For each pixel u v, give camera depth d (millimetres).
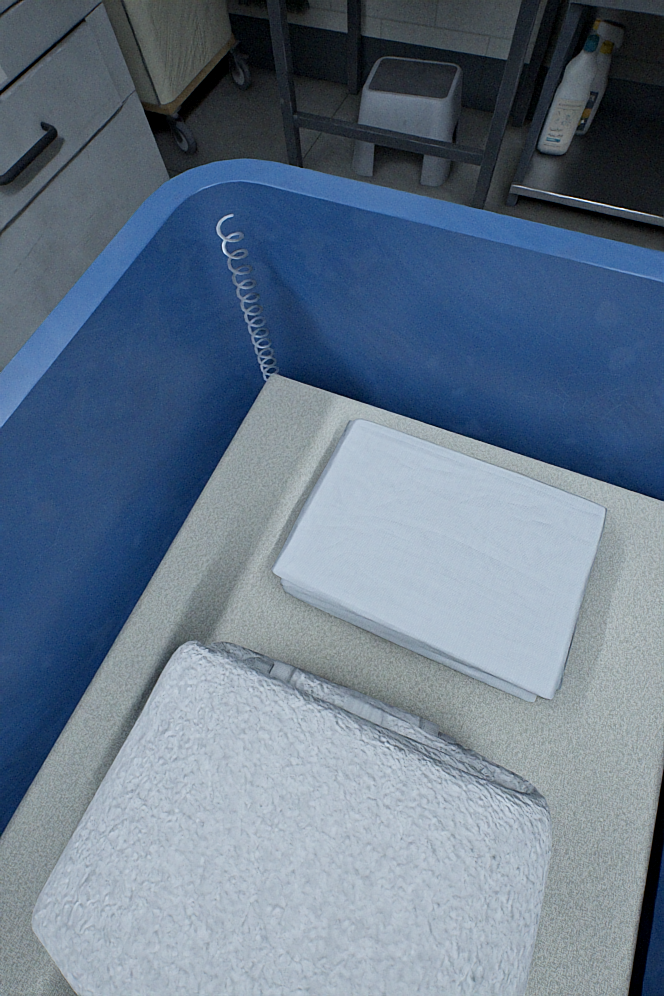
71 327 283
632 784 333
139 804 218
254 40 1727
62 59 1045
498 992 187
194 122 1691
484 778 219
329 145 1606
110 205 1320
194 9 1411
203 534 420
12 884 326
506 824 204
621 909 306
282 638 382
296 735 221
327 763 216
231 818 209
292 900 197
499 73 1528
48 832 337
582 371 360
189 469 461
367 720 235
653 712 349
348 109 1679
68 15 1037
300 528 361
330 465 381
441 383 440
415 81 1350
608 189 1352
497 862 198
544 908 308
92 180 1239
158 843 208
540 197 1379
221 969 190
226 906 198
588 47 1184
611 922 304
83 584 372
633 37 1335
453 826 201
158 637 387
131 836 212
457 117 1442
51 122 1073
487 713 354
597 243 290
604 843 320
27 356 276
